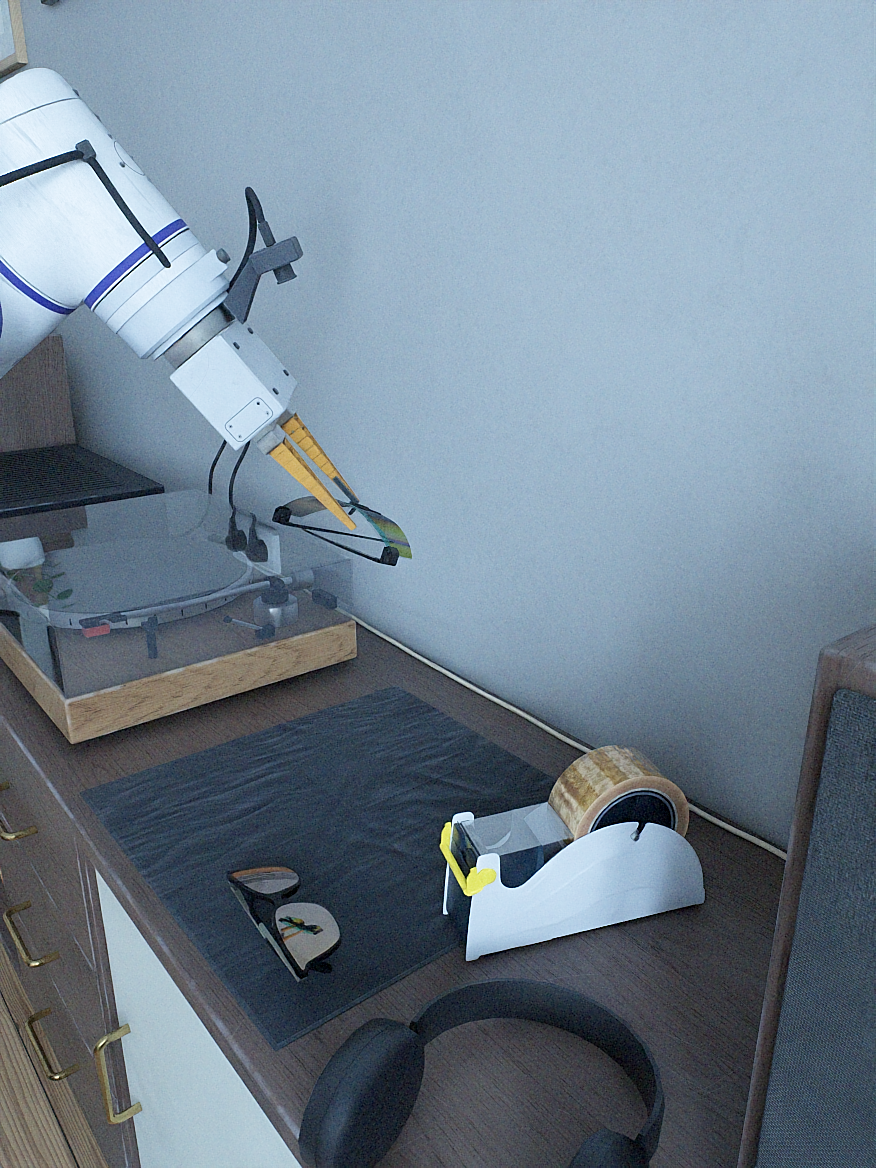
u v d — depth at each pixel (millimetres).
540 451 933
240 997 610
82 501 1333
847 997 362
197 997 614
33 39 1815
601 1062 562
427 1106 533
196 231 1434
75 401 2093
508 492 985
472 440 1014
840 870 352
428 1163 499
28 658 977
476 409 998
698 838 779
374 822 798
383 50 993
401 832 785
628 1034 549
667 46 724
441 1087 545
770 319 704
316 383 1248
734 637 793
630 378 823
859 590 694
